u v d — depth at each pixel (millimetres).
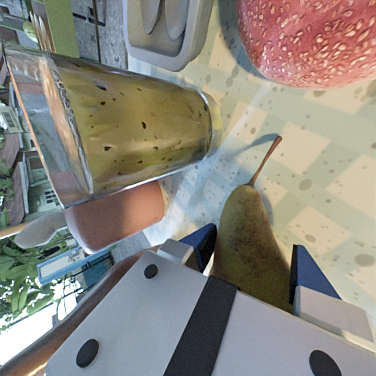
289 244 112
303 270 72
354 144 75
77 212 174
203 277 63
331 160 83
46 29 895
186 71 141
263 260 87
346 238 87
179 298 57
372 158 72
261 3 66
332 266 95
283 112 93
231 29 103
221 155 136
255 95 102
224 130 127
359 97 70
